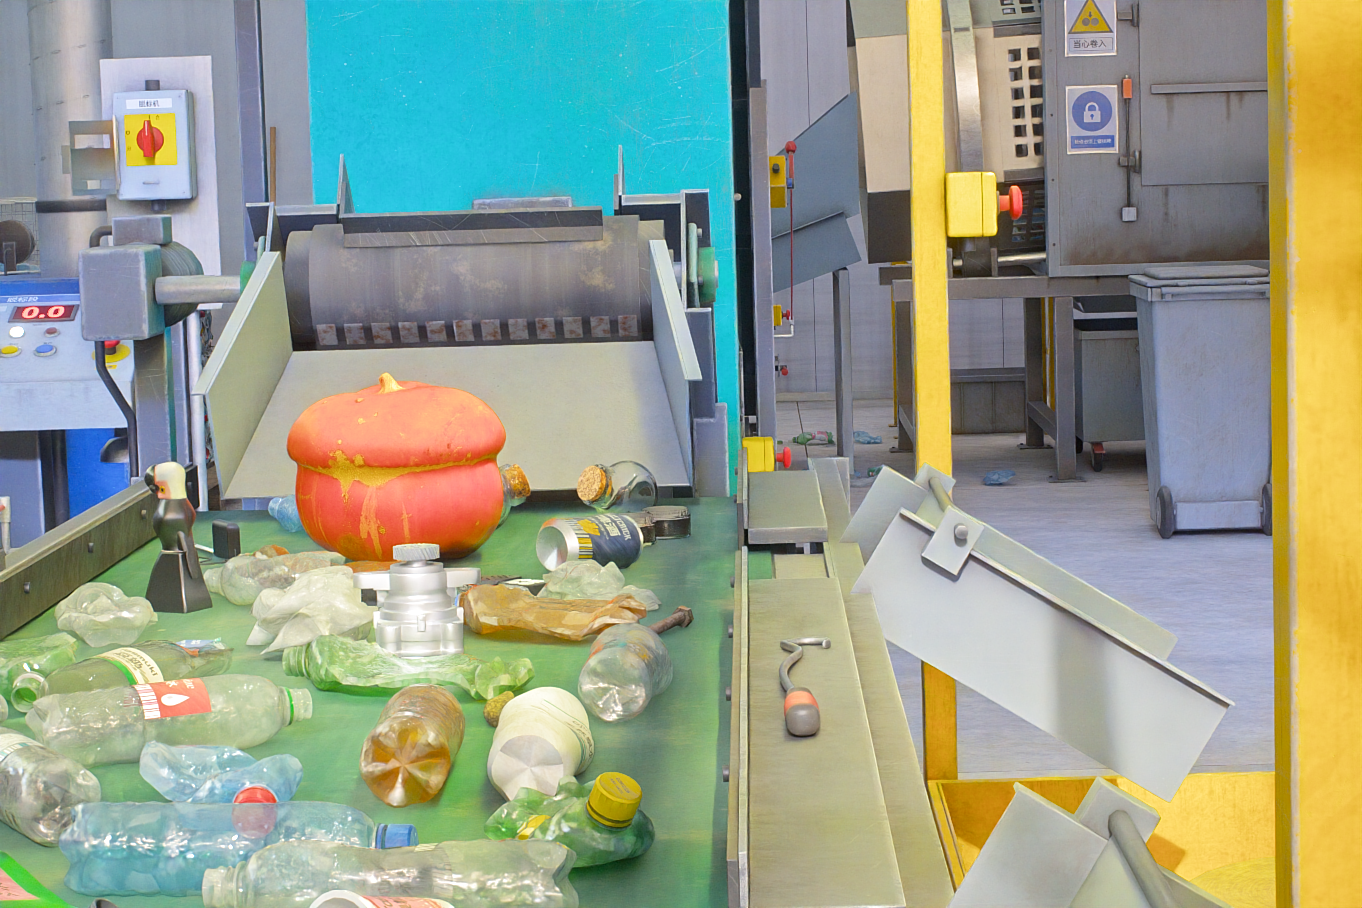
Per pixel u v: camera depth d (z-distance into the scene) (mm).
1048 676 3045
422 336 4232
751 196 8884
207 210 5352
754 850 1877
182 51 15098
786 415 14438
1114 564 9166
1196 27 11108
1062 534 9884
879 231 11702
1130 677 3044
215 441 3817
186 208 5353
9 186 15187
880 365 15197
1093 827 1718
